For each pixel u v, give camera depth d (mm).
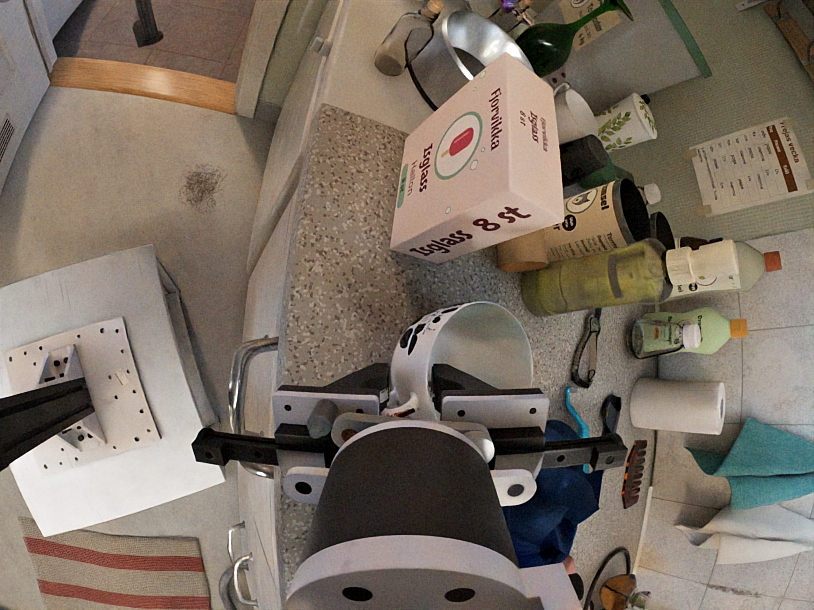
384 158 257
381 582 50
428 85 342
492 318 236
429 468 79
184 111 907
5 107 421
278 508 193
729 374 409
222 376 925
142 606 618
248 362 278
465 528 62
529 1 359
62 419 294
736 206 419
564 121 432
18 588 358
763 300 374
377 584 50
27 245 609
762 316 373
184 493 463
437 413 246
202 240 930
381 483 73
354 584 50
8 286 326
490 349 256
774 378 344
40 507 301
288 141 486
